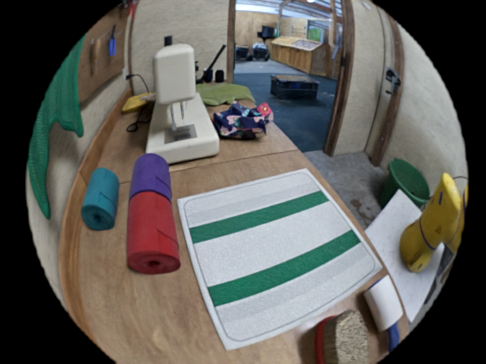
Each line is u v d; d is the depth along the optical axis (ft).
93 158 1.461
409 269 1.278
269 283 0.910
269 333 0.706
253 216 1.221
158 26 2.428
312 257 1.017
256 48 20.593
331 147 6.213
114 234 1.054
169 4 2.083
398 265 1.365
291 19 18.574
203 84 3.168
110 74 1.718
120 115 2.428
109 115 1.948
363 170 6.024
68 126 0.771
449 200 0.800
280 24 21.605
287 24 20.033
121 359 0.368
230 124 2.013
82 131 1.017
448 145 2.631
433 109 2.929
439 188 1.011
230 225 1.166
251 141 1.866
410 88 3.668
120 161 1.612
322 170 5.884
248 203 1.295
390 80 3.887
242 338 0.685
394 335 0.428
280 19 20.843
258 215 1.228
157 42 2.698
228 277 0.929
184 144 1.472
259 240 1.099
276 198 1.335
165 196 1.086
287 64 19.938
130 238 0.800
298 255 1.029
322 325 0.672
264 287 0.894
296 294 0.861
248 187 1.401
